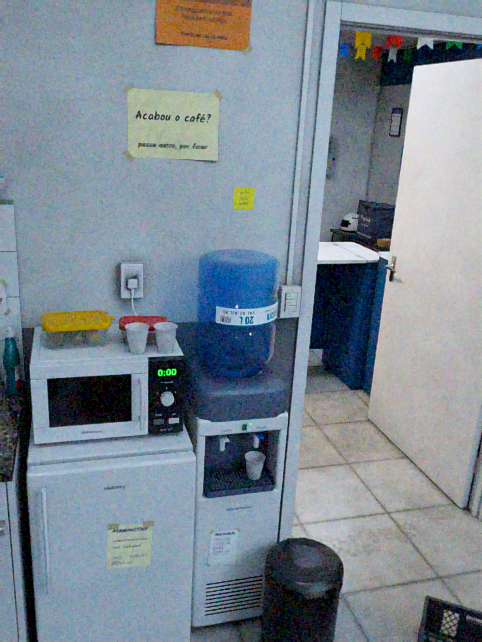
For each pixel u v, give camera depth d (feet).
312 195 7.076
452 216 9.748
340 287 14.469
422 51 21.779
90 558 5.840
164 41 6.140
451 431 10.007
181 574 6.192
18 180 6.218
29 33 5.827
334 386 14.254
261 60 6.477
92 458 5.738
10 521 5.463
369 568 8.443
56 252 6.549
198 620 7.191
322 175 7.030
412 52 23.150
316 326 15.248
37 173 6.245
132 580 6.054
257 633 7.270
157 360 5.828
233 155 6.722
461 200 9.516
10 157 6.130
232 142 6.673
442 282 10.074
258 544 7.065
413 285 10.901
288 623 6.413
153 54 6.177
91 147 6.303
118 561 5.930
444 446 10.209
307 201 7.125
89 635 6.129
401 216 11.186
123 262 6.727
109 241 6.662
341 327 14.495
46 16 5.820
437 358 10.296
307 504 9.785
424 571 8.445
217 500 6.713
